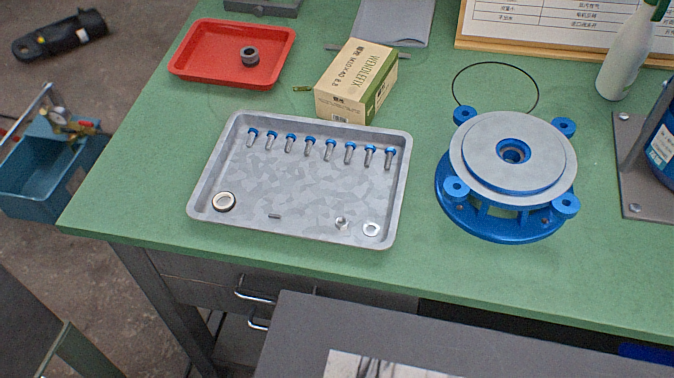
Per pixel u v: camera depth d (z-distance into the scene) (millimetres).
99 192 832
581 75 959
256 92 959
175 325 1126
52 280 1627
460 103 927
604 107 910
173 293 1004
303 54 1018
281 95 952
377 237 763
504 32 993
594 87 939
